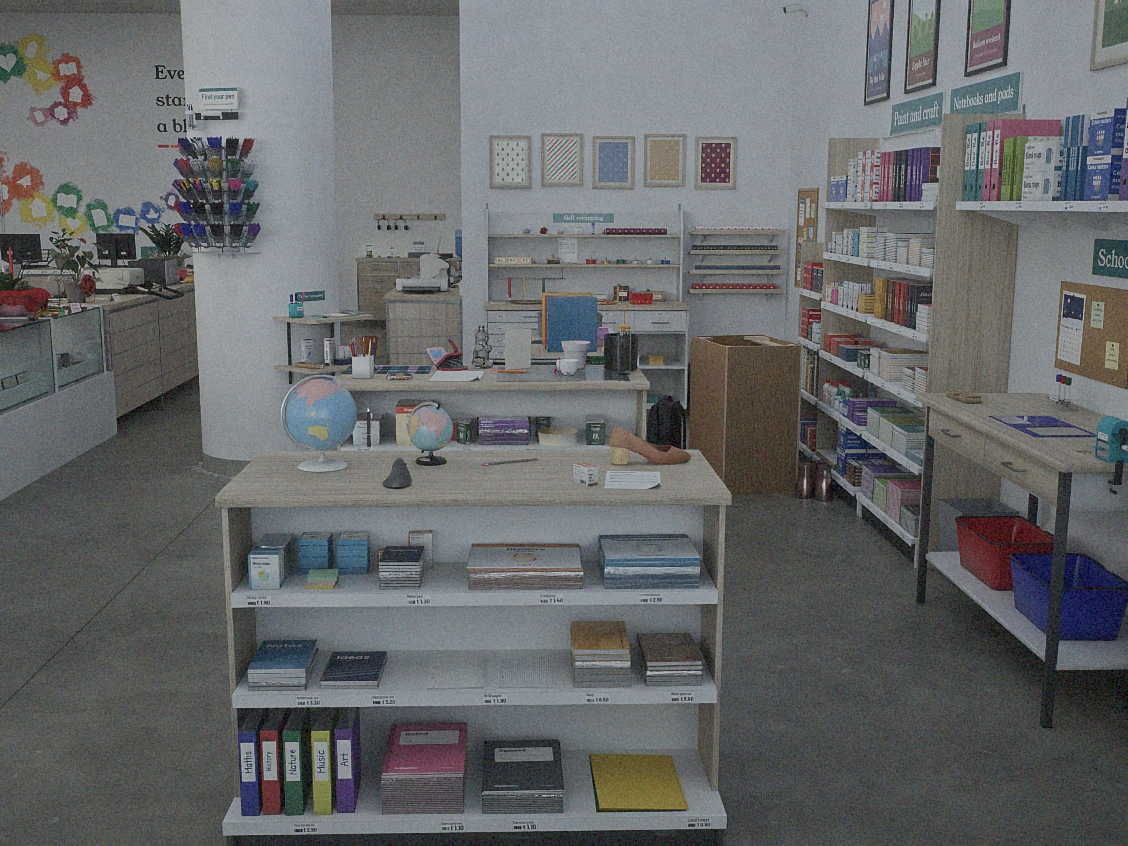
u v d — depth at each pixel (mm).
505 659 3351
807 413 8138
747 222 9965
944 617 4997
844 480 6855
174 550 5922
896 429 5988
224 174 7128
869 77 7636
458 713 3471
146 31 16298
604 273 9999
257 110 7129
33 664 4455
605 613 3433
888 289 6157
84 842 3217
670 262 9990
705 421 7315
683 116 9798
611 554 3172
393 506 3078
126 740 3828
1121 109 3968
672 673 3177
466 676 3230
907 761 3702
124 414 9718
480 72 9685
